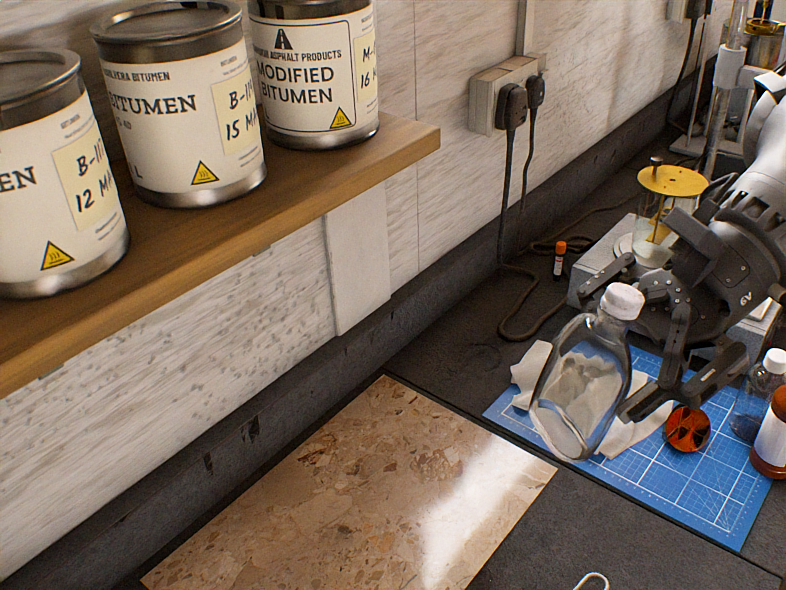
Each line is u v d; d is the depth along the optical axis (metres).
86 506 0.728
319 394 0.945
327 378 0.946
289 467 0.893
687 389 0.496
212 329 0.782
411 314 1.065
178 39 0.452
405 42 0.867
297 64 0.560
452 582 0.752
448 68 0.960
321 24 0.542
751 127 0.570
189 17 0.506
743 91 1.668
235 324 0.809
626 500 0.832
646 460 0.878
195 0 0.529
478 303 1.173
